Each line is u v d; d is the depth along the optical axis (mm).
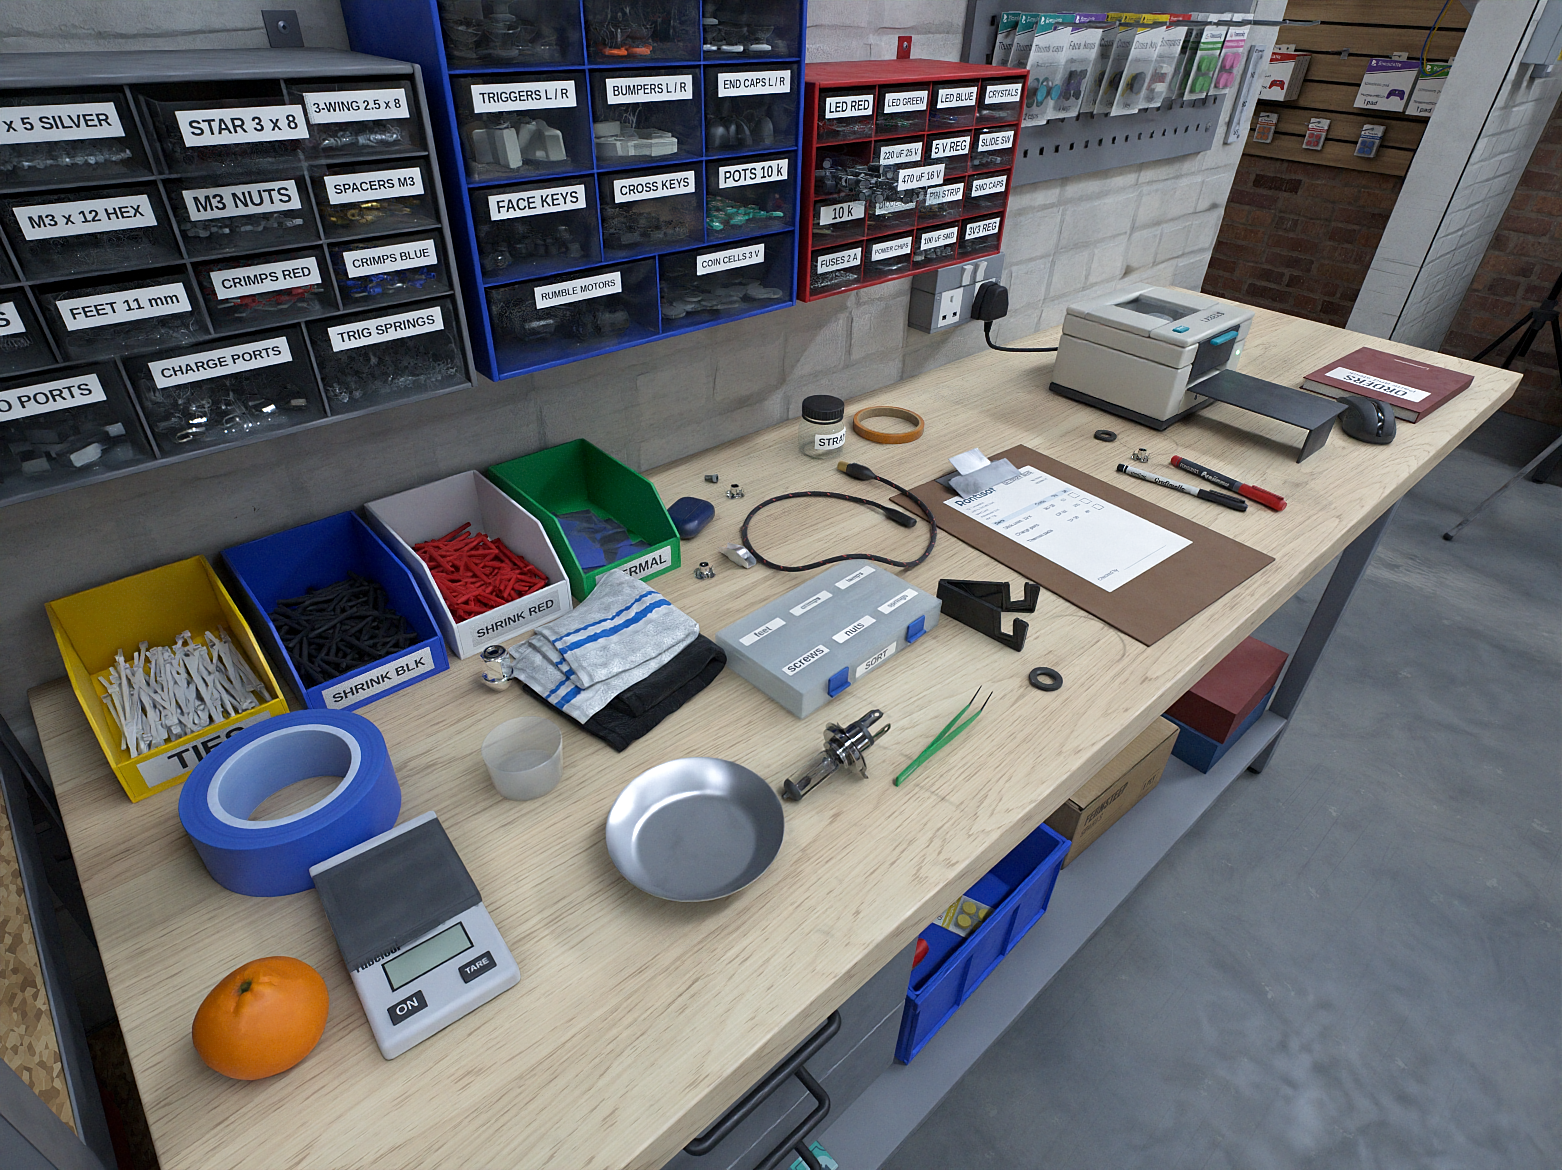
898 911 531
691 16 645
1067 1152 1238
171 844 556
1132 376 1112
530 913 523
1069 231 1360
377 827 554
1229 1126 1273
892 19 943
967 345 1313
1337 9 3423
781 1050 486
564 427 894
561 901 530
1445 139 2701
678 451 1015
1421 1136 1269
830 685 668
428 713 660
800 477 988
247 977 432
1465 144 2671
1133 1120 1276
